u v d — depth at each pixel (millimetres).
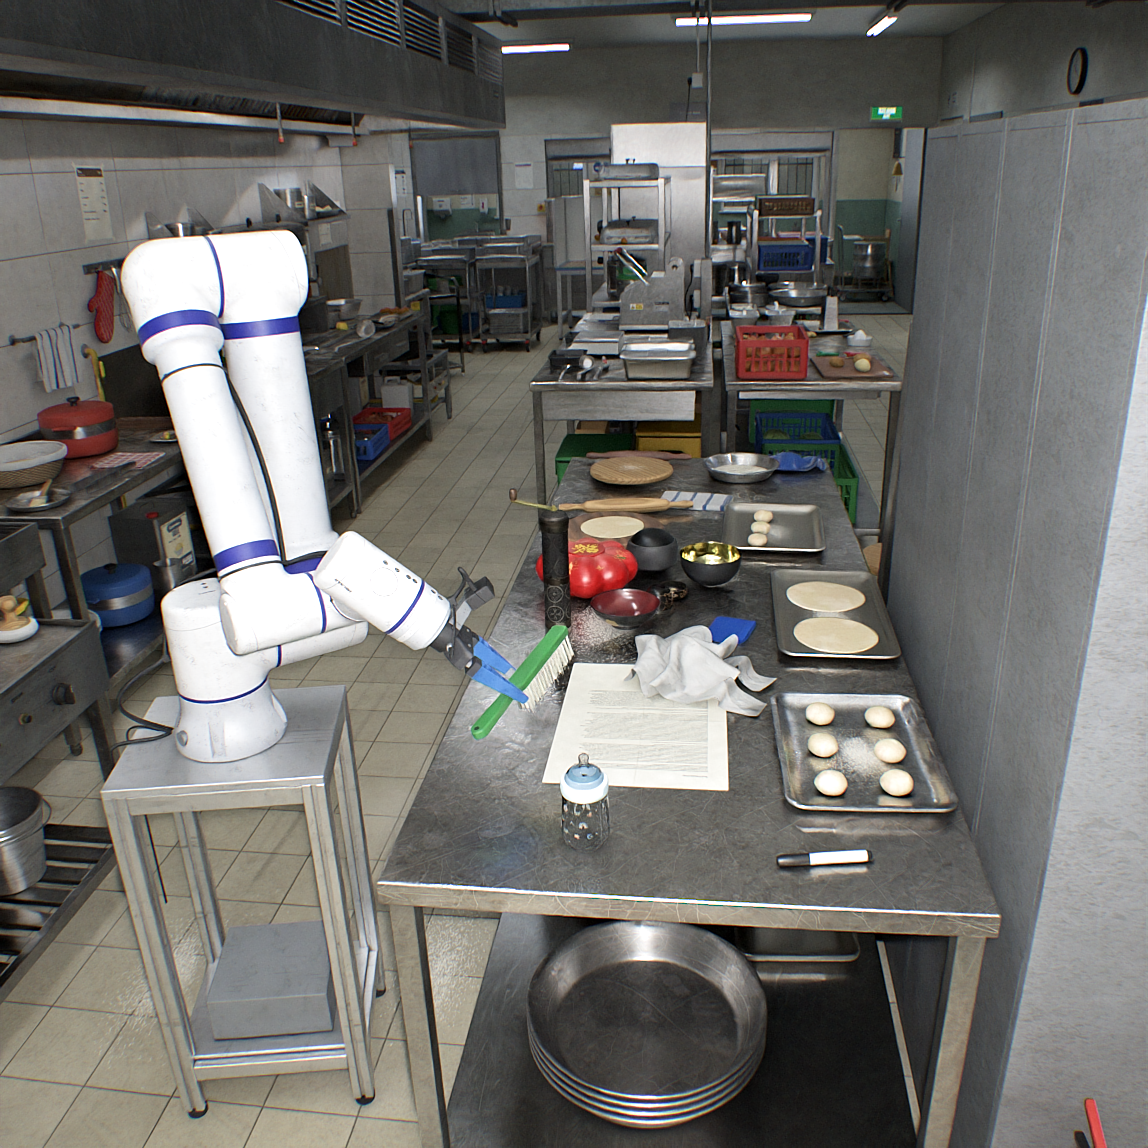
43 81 3516
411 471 6281
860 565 2449
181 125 4717
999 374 1524
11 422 3719
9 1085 2064
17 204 3709
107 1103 2022
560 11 5802
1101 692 1172
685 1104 1703
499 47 6531
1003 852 1456
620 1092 1652
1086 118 1168
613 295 6774
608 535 2593
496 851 1467
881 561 2563
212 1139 1942
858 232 14448
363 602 1498
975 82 9456
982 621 1599
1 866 2334
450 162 11857
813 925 1346
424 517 5446
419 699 3581
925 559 2022
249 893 2630
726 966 1953
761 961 2098
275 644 1560
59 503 3157
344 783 2074
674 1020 1881
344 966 1876
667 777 1630
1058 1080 1399
